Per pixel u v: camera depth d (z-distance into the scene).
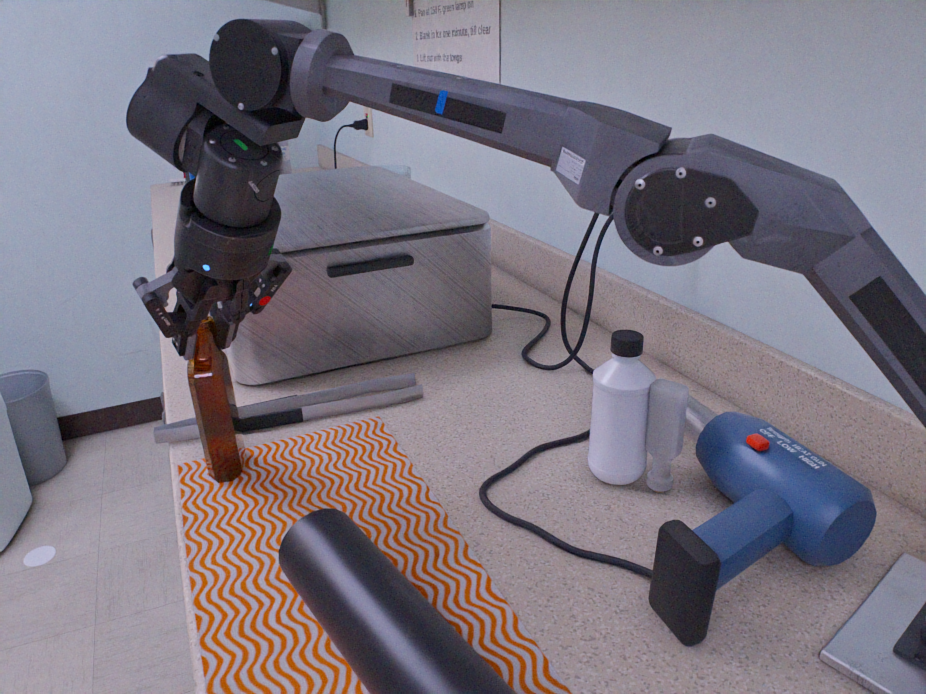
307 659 0.446
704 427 0.603
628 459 0.600
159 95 0.442
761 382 0.708
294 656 0.448
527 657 0.444
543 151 0.368
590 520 0.576
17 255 2.141
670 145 0.364
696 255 0.342
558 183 1.040
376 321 0.856
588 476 0.636
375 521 0.581
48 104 2.021
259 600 0.496
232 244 0.475
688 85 0.747
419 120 0.389
